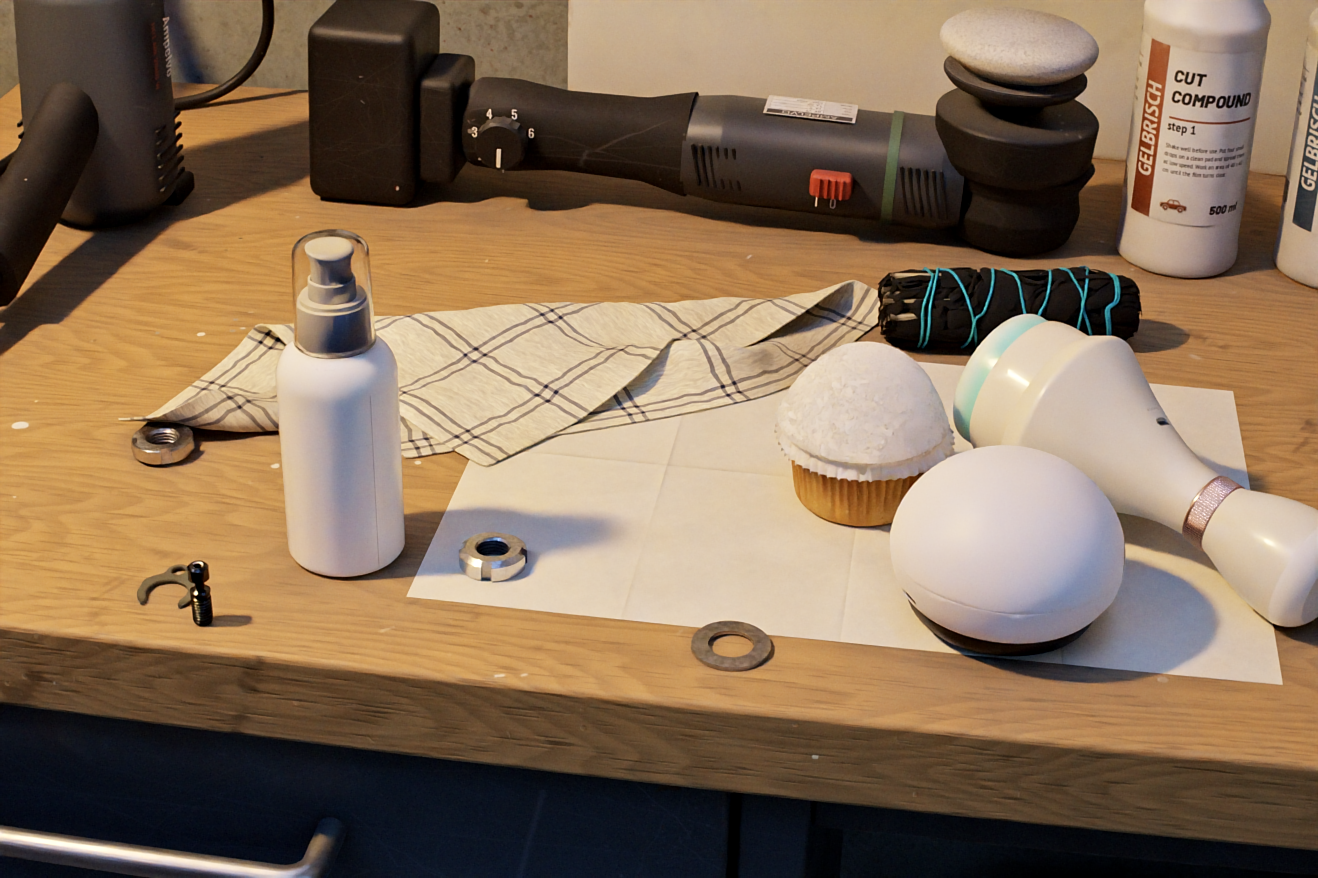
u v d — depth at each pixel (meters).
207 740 0.837
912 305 1.003
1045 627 0.776
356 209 1.152
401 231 1.127
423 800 0.835
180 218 1.137
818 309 1.050
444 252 1.105
